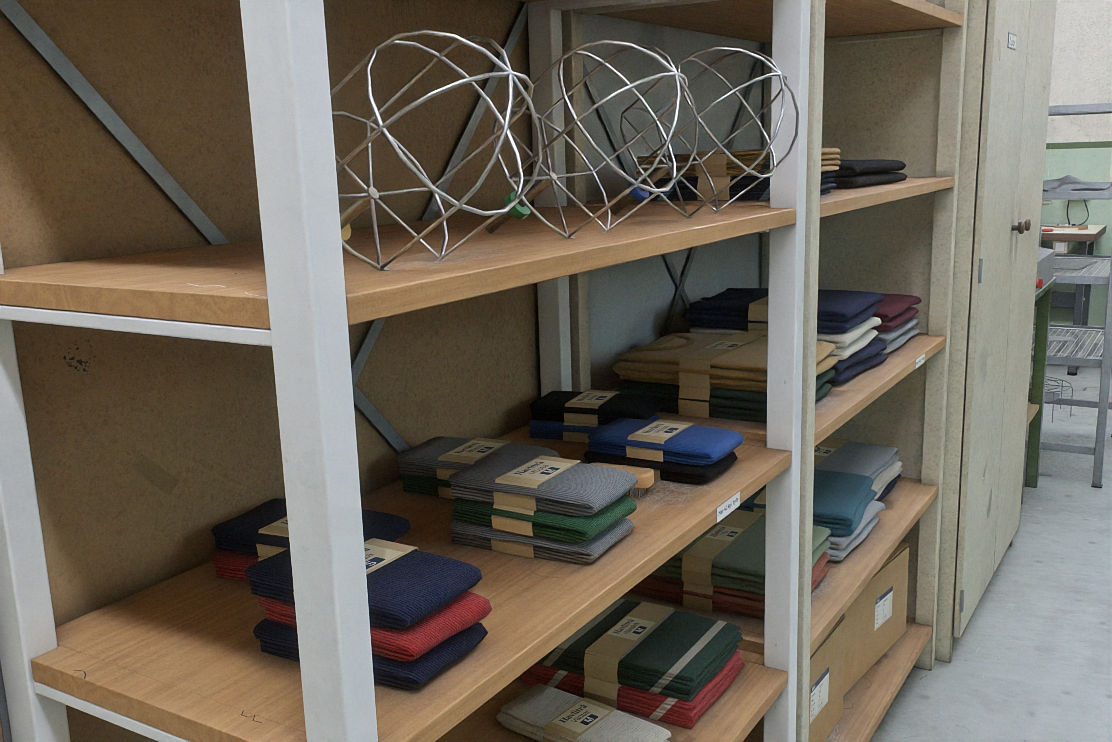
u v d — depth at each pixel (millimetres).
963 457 2536
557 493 1167
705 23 2051
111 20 1072
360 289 768
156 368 1153
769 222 1421
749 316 2036
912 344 2354
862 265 2569
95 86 1064
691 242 1217
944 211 2385
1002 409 2883
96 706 957
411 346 1518
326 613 763
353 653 776
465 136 1567
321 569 757
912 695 2508
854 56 2483
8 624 1001
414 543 1258
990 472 2807
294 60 678
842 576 2012
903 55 2426
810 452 1654
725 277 2472
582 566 1174
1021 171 2794
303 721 874
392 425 1497
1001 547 3083
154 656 997
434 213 1521
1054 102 6001
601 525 1170
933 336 2438
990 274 2552
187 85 1156
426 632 909
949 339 2461
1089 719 2390
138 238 1120
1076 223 6062
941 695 2505
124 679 955
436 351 1568
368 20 1385
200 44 1166
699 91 2261
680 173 1134
